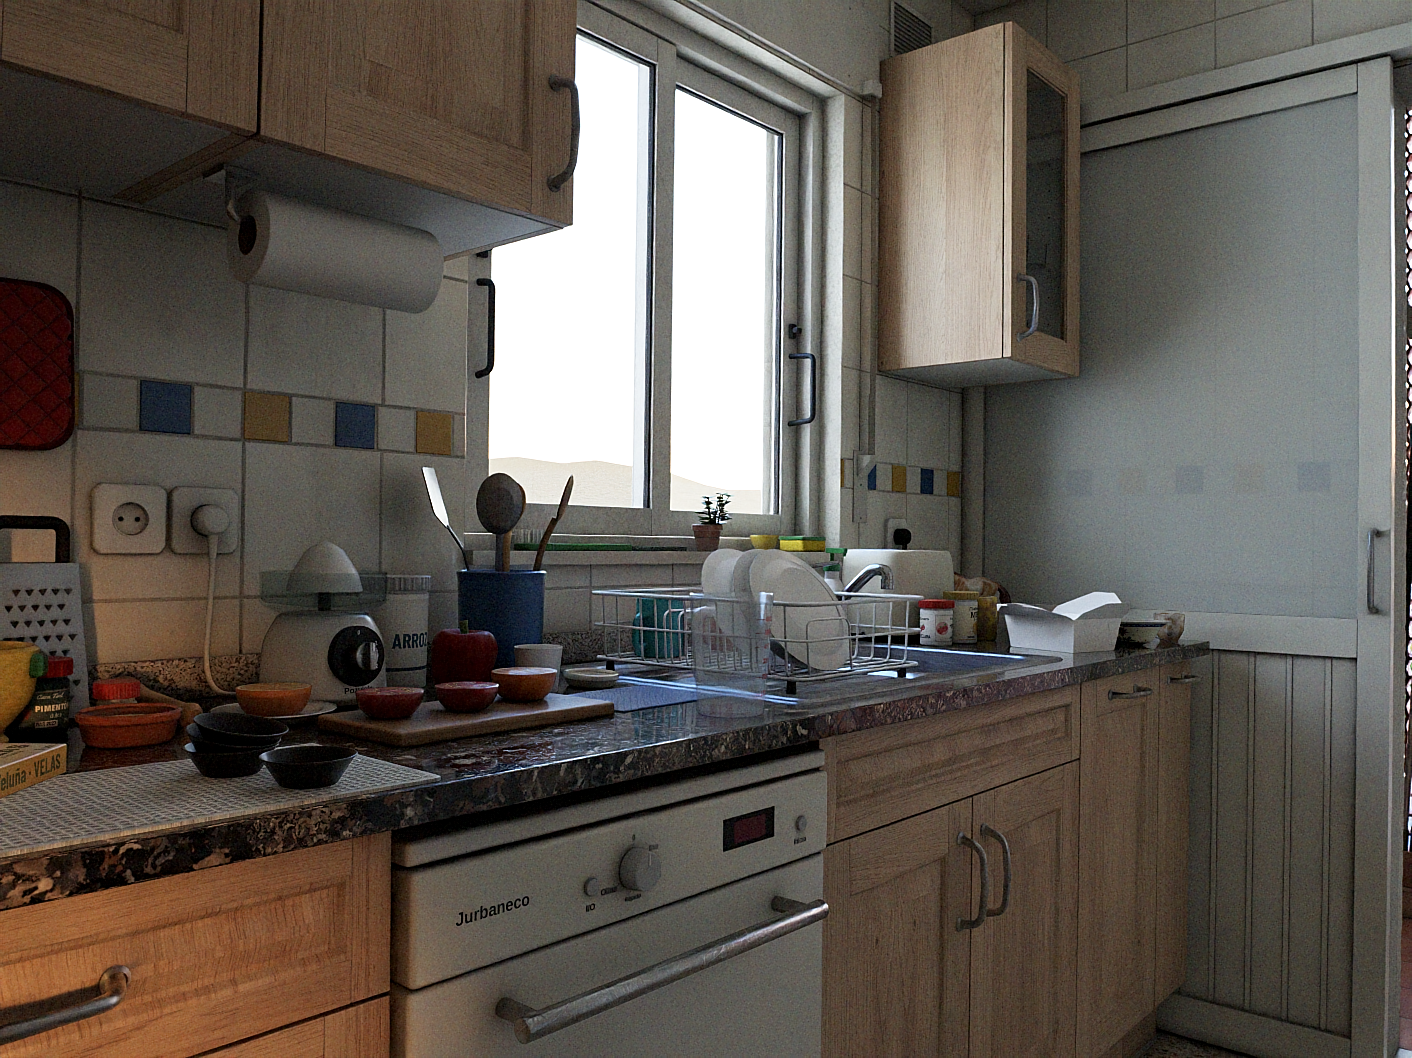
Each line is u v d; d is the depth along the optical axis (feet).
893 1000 4.921
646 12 6.741
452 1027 3.076
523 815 3.296
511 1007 3.158
